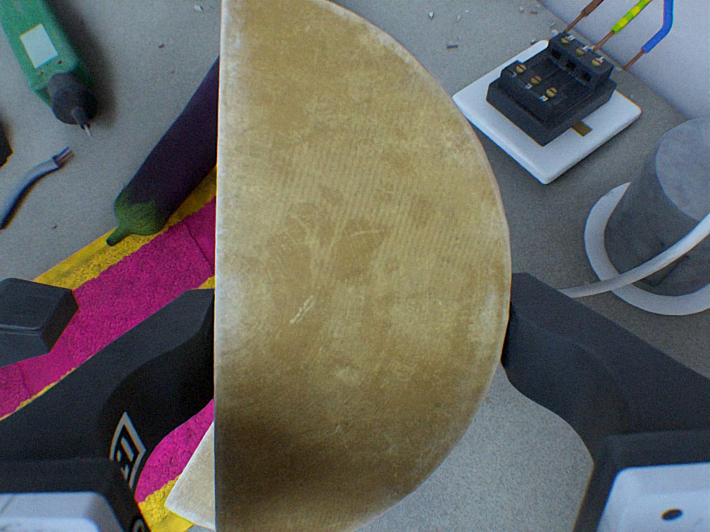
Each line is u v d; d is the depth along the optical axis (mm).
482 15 384
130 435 112
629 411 93
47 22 409
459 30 381
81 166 383
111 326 323
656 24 312
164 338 121
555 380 120
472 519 256
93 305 330
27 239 364
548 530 250
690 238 196
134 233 321
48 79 384
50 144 396
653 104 333
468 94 336
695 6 283
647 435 77
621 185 311
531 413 272
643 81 347
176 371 120
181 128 328
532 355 122
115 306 328
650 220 240
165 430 124
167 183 319
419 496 264
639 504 70
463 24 383
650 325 280
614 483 74
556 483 257
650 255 253
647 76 342
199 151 328
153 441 121
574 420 119
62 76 384
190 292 139
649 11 311
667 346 275
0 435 96
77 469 77
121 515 79
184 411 126
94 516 71
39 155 393
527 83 300
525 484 259
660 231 237
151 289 329
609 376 104
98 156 384
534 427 269
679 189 225
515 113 314
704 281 262
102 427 101
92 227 359
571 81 314
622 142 326
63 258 353
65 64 386
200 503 223
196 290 140
